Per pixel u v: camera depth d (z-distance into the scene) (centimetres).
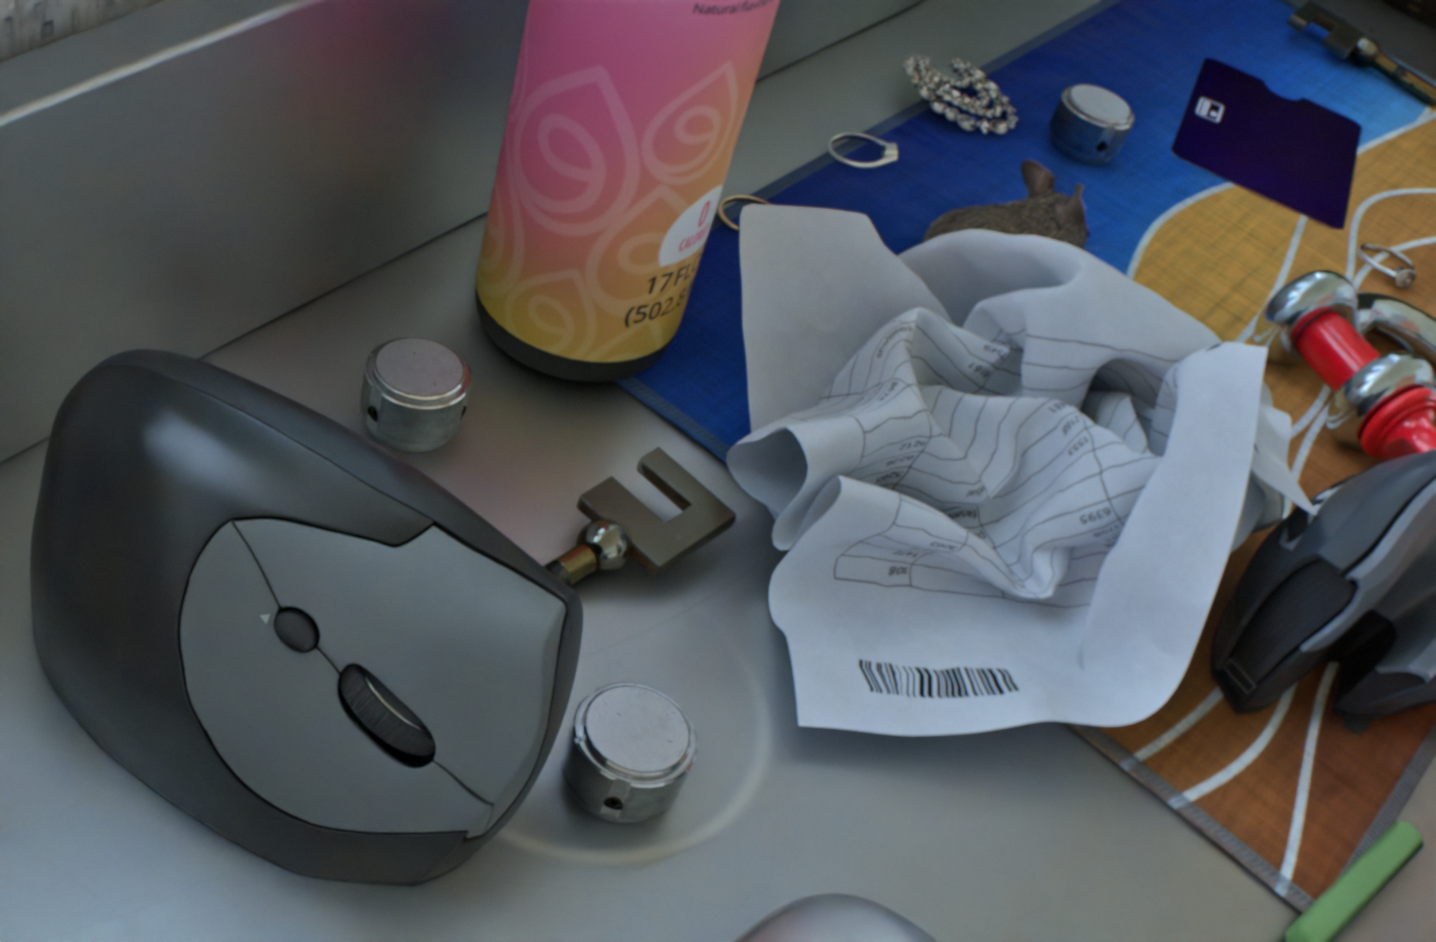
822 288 37.4
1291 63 54.2
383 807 28.1
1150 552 31.6
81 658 30.4
